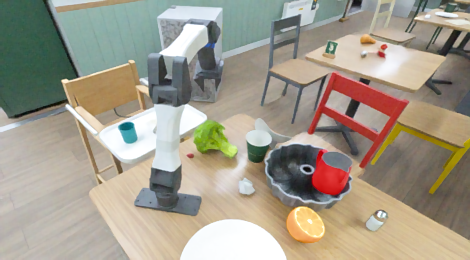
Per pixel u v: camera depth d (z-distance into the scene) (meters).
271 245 0.664
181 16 2.111
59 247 1.395
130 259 0.646
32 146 2.042
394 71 1.549
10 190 1.695
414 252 0.667
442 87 2.910
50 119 2.335
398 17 5.336
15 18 1.955
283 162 0.898
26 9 1.970
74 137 2.137
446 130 1.552
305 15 4.103
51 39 2.180
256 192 0.817
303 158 0.899
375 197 0.806
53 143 2.073
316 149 0.861
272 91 2.795
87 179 1.778
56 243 1.412
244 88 2.842
